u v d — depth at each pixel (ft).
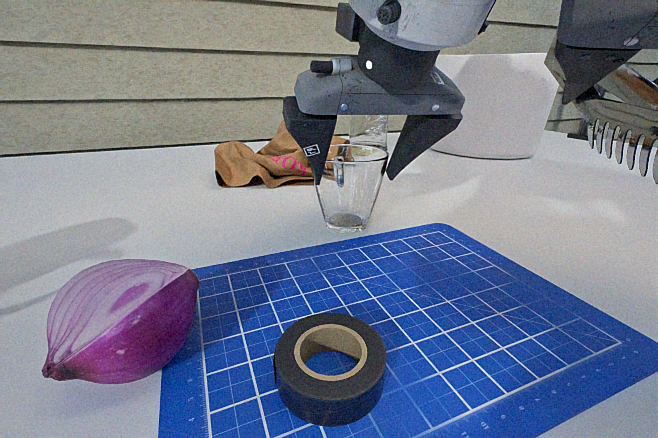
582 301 0.843
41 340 0.716
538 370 0.645
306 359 0.656
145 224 1.256
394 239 1.144
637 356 0.681
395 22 0.602
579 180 1.838
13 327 0.751
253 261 1.002
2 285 0.896
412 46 0.664
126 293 0.621
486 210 1.421
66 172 1.875
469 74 2.107
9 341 0.713
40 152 2.565
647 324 0.782
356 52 3.196
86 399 0.589
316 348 0.668
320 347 0.672
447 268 0.977
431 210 1.415
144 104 2.706
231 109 2.973
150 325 0.537
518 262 1.031
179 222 1.276
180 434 0.525
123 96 2.603
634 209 1.448
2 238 1.142
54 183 1.693
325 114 0.800
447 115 0.940
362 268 0.972
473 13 0.595
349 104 0.792
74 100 2.525
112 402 0.584
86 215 1.328
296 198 1.532
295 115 0.818
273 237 1.168
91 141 2.637
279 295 0.851
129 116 2.689
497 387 0.609
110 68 2.524
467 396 0.591
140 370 0.548
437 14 0.579
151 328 0.539
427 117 0.917
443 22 0.590
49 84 2.414
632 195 1.616
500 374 0.635
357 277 0.929
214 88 2.837
